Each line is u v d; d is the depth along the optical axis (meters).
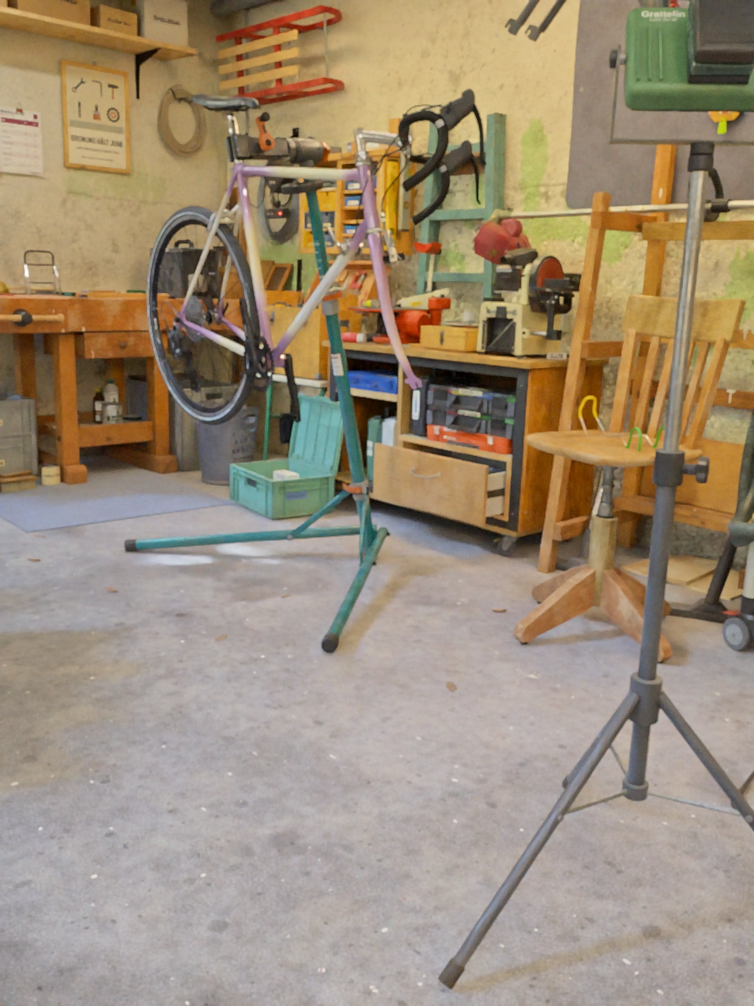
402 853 1.640
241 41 4.764
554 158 3.749
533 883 1.570
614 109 1.248
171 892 1.516
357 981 1.337
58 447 4.425
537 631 2.614
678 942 1.439
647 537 3.659
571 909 1.507
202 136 5.149
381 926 1.452
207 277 4.746
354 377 3.956
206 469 4.490
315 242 2.908
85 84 4.702
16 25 4.363
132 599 2.877
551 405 3.377
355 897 1.519
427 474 3.510
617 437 2.722
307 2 4.689
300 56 4.780
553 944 1.425
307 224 4.602
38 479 4.474
